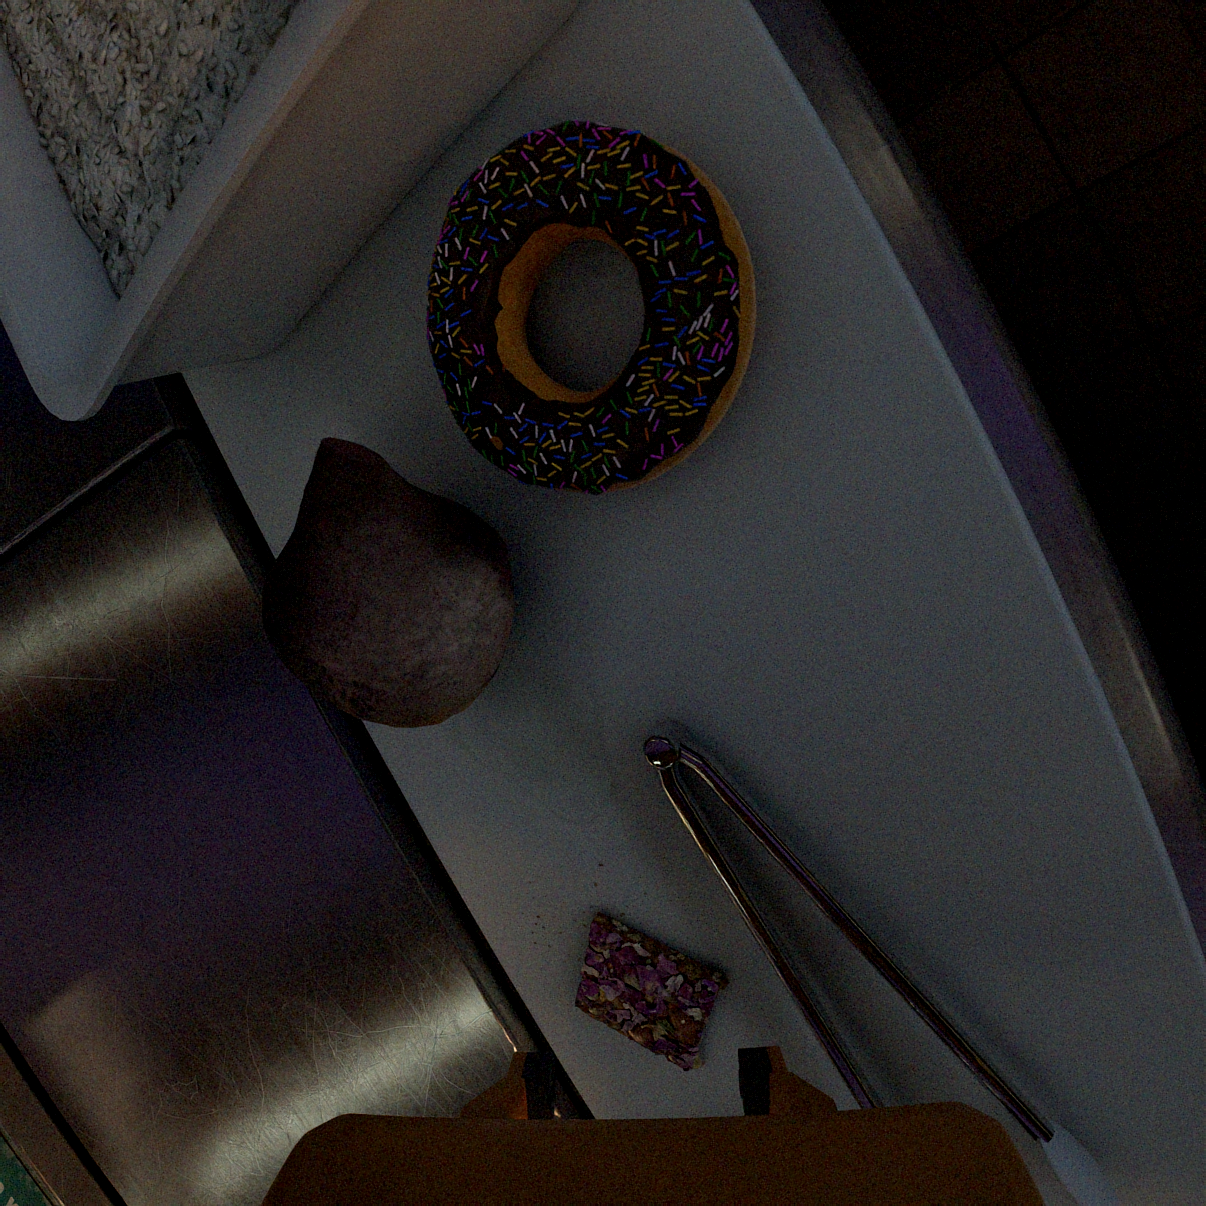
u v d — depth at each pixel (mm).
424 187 239
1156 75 754
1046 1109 229
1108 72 778
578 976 318
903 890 232
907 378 189
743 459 216
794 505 213
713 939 275
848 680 220
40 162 254
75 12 227
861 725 223
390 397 272
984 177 881
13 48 248
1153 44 745
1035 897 211
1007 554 189
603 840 286
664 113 197
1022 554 187
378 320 264
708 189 178
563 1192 166
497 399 211
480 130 224
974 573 195
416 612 210
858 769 227
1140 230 816
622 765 271
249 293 235
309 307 272
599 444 200
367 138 197
